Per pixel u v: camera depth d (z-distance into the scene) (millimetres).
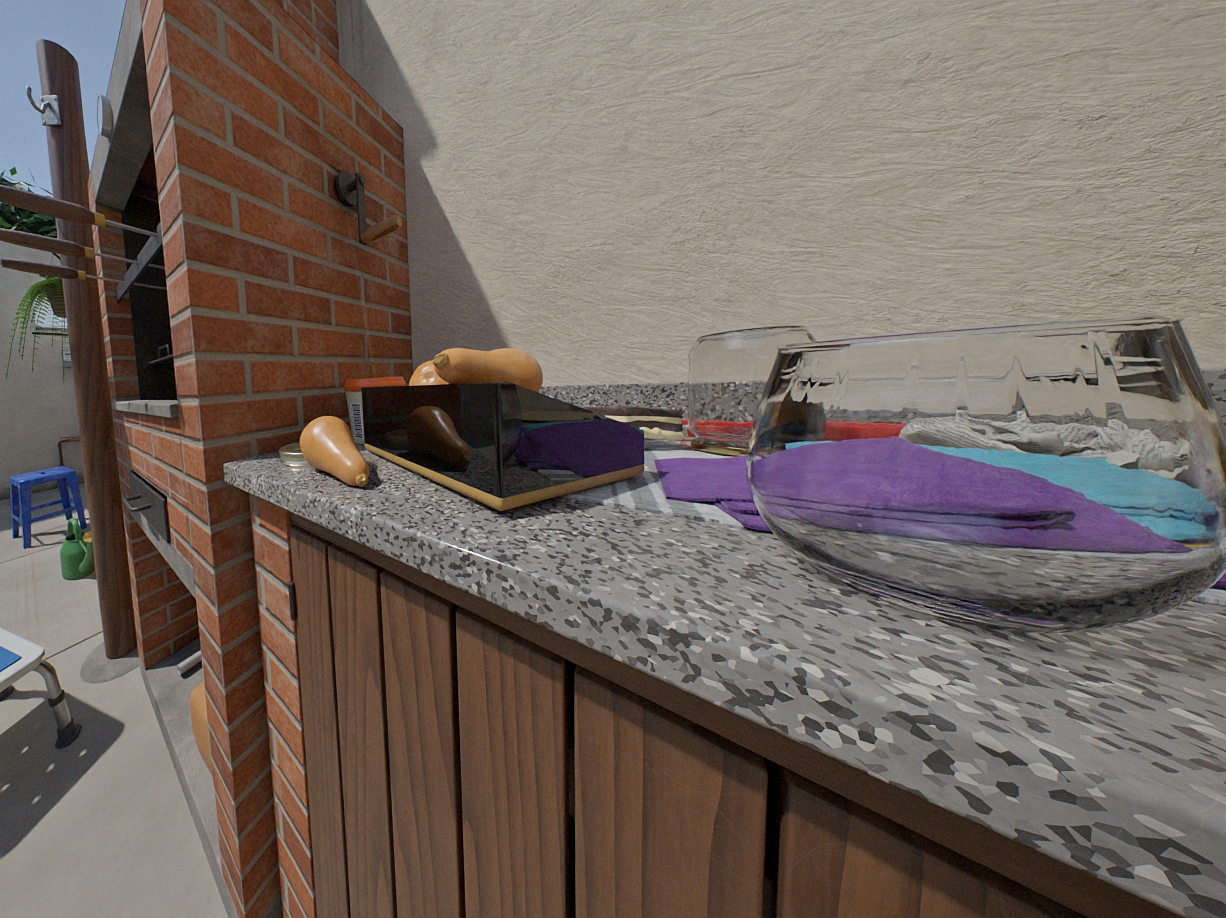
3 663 809
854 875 120
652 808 161
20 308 1209
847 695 100
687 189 473
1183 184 272
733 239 446
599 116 536
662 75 481
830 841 123
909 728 93
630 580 154
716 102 446
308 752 405
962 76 331
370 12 843
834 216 390
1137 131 281
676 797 154
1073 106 297
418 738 269
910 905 112
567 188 576
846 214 384
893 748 95
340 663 339
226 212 463
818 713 104
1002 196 322
